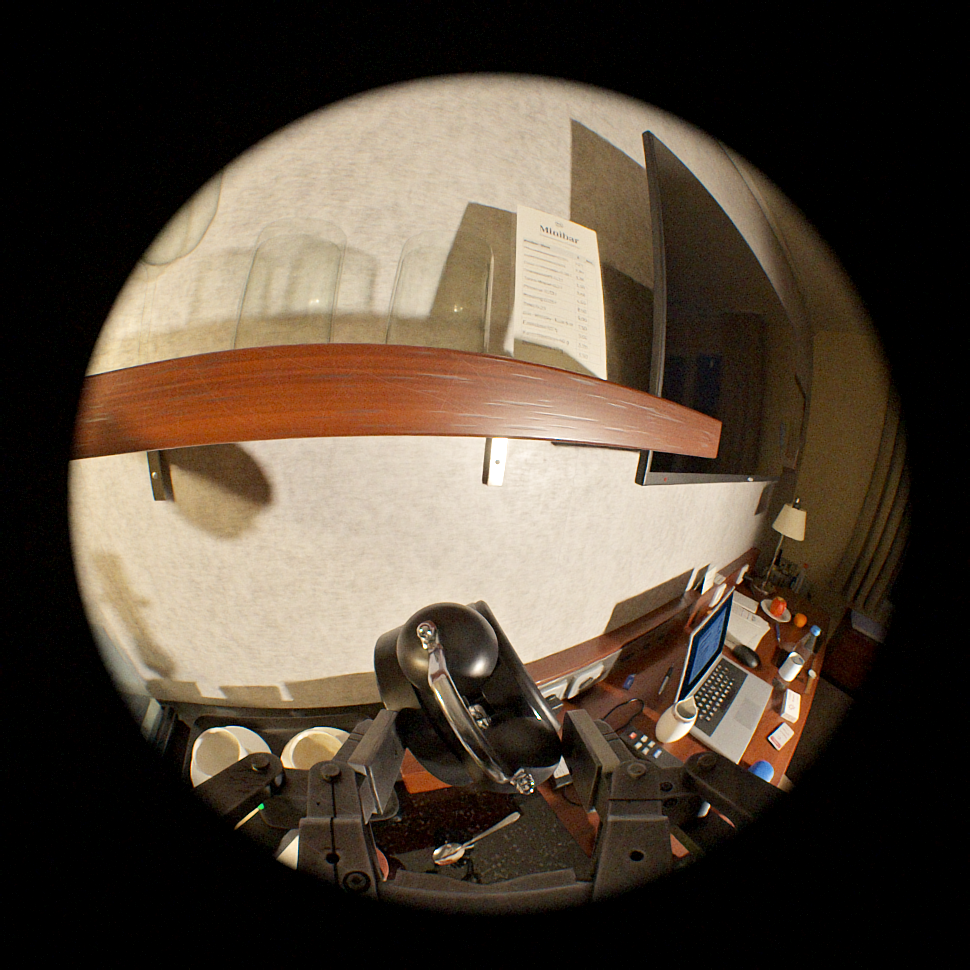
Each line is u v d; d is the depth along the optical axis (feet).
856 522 3.550
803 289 2.769
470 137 0.652
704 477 1.335
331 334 0.819
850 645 2.680
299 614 1.058
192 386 0.201
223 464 0.773
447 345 1.002
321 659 1.162
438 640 0.294
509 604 1.524
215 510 0.795
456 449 1.147
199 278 0.499
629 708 1.744
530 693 0.321
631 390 0.457
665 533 2.008
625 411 0.464
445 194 0.757
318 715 1.166
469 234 0.865
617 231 1.088
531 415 0.393
